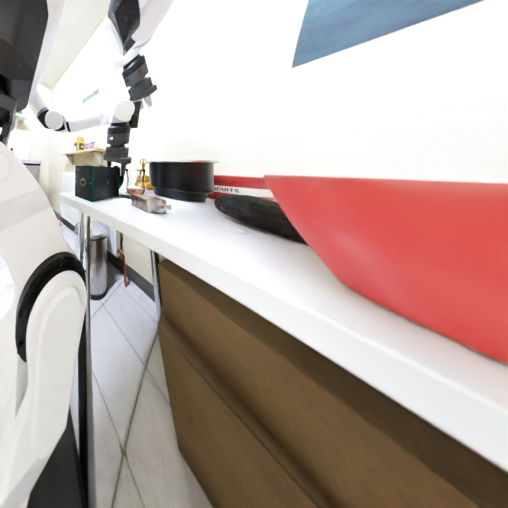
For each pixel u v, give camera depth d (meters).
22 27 0.182
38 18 0.203
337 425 0.328
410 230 0.109
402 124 0.423
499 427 0.090
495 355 0.108
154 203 0.250
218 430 0.413
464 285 0.106
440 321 0.113
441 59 0.416
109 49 1.143
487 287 0.103
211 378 0.419
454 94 0.406
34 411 0.186
